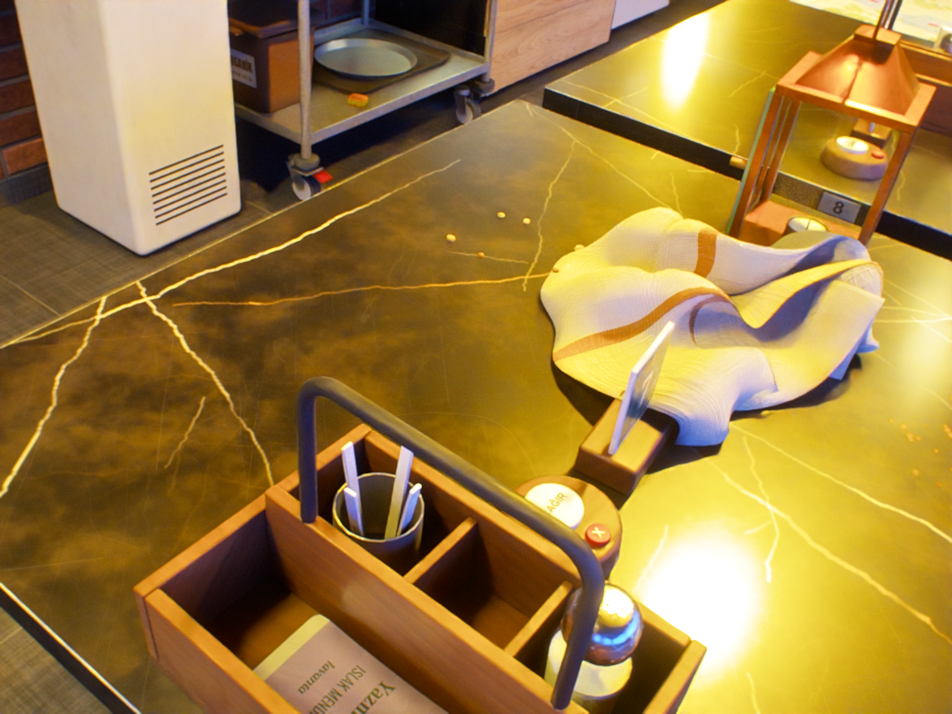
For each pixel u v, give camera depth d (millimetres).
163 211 1938
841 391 632
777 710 423
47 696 1142
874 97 658
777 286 661
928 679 445
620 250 724
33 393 544
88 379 560
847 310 626
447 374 601
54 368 564
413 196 797
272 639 417
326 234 729
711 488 540
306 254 702
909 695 436
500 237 755
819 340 633
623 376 600
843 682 439
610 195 839
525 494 493
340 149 2511
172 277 658
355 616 406
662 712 351
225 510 487
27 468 495
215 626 419
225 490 498
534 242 754
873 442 590
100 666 405
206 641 356
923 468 574
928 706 432
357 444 459
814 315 649
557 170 870
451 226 761
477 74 2558
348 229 739
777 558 500
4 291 1825
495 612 443
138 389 557
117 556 455
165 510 482
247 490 500
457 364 611
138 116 1771
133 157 1806
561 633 359
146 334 602
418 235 743
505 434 559
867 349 654
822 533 519
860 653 454
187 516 481
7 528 461
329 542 389
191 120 1891
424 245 731
